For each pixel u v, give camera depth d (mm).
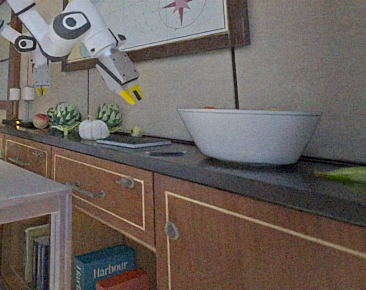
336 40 730
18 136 1447
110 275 1077
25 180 863
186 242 633
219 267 569
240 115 618
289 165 666
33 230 1469
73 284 1116
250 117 610
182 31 1091
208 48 981
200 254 604
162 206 693
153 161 714
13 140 1477
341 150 701
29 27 936
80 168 980
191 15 1066
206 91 1007
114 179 838
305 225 465
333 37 735
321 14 760
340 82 715
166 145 964
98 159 907
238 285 538
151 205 720
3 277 1461
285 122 598
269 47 856
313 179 536
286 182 508
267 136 609
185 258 631
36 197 736
